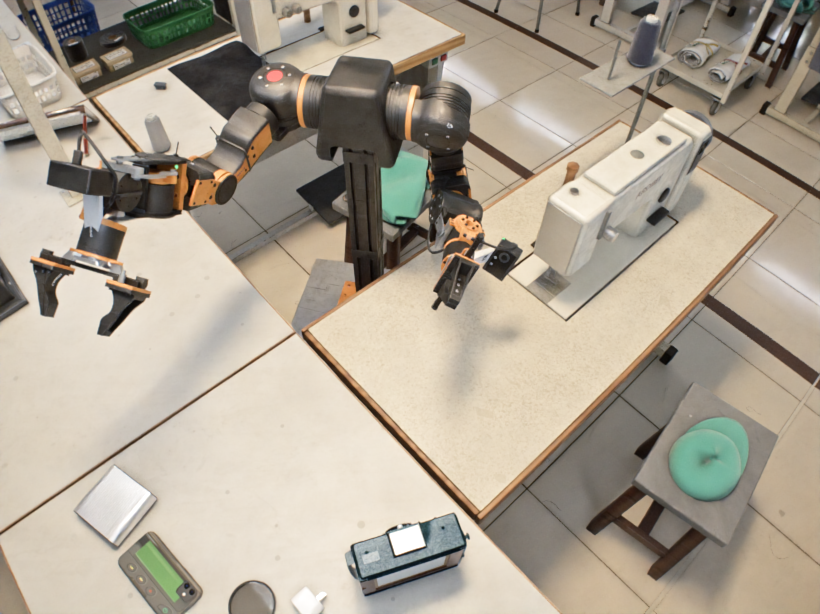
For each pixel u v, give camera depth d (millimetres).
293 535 984
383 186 1881
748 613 1559
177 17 3204
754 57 3199
